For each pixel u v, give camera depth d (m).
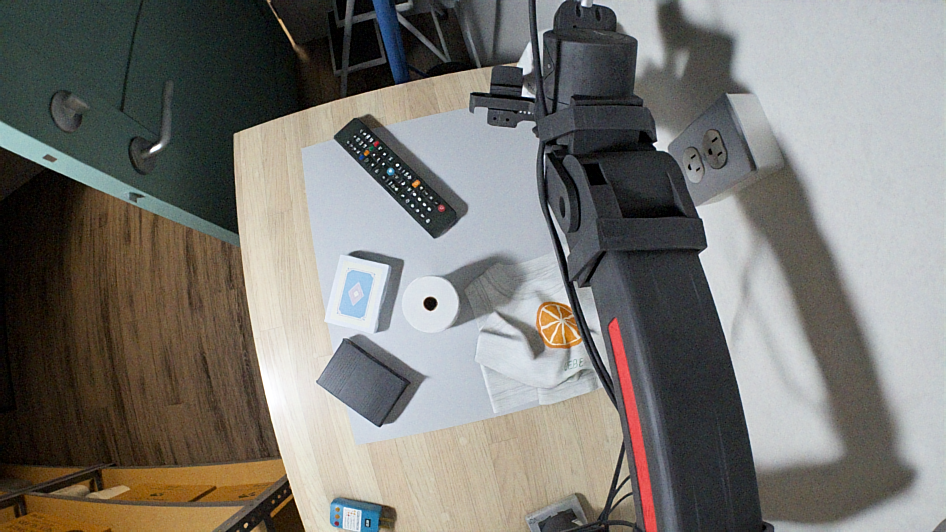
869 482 0.188
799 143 0.235
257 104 1.064
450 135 0.597
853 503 0.202
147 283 1.411
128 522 0.764
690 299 0.180
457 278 0.570
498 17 0.987
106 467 1.223
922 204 0.138
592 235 0.198
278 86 1.268
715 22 0.278
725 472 0.145
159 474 1.214
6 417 1.292
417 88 0.609
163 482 1.210
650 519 0.159
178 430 1.336
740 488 0.141
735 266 0.358
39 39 0.261
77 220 1.445
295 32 1.469
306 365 0.553
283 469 1.236
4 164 1.246
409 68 1.217
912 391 0.156
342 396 0.523
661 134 0.435
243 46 0.993
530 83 0.410
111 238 1.435
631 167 0.207
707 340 0.171
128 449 1.315
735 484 0.142
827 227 0.227
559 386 0.541
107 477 1.198
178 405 1.350
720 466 0.146
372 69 1.533
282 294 0.566
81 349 1.366
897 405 0.169
